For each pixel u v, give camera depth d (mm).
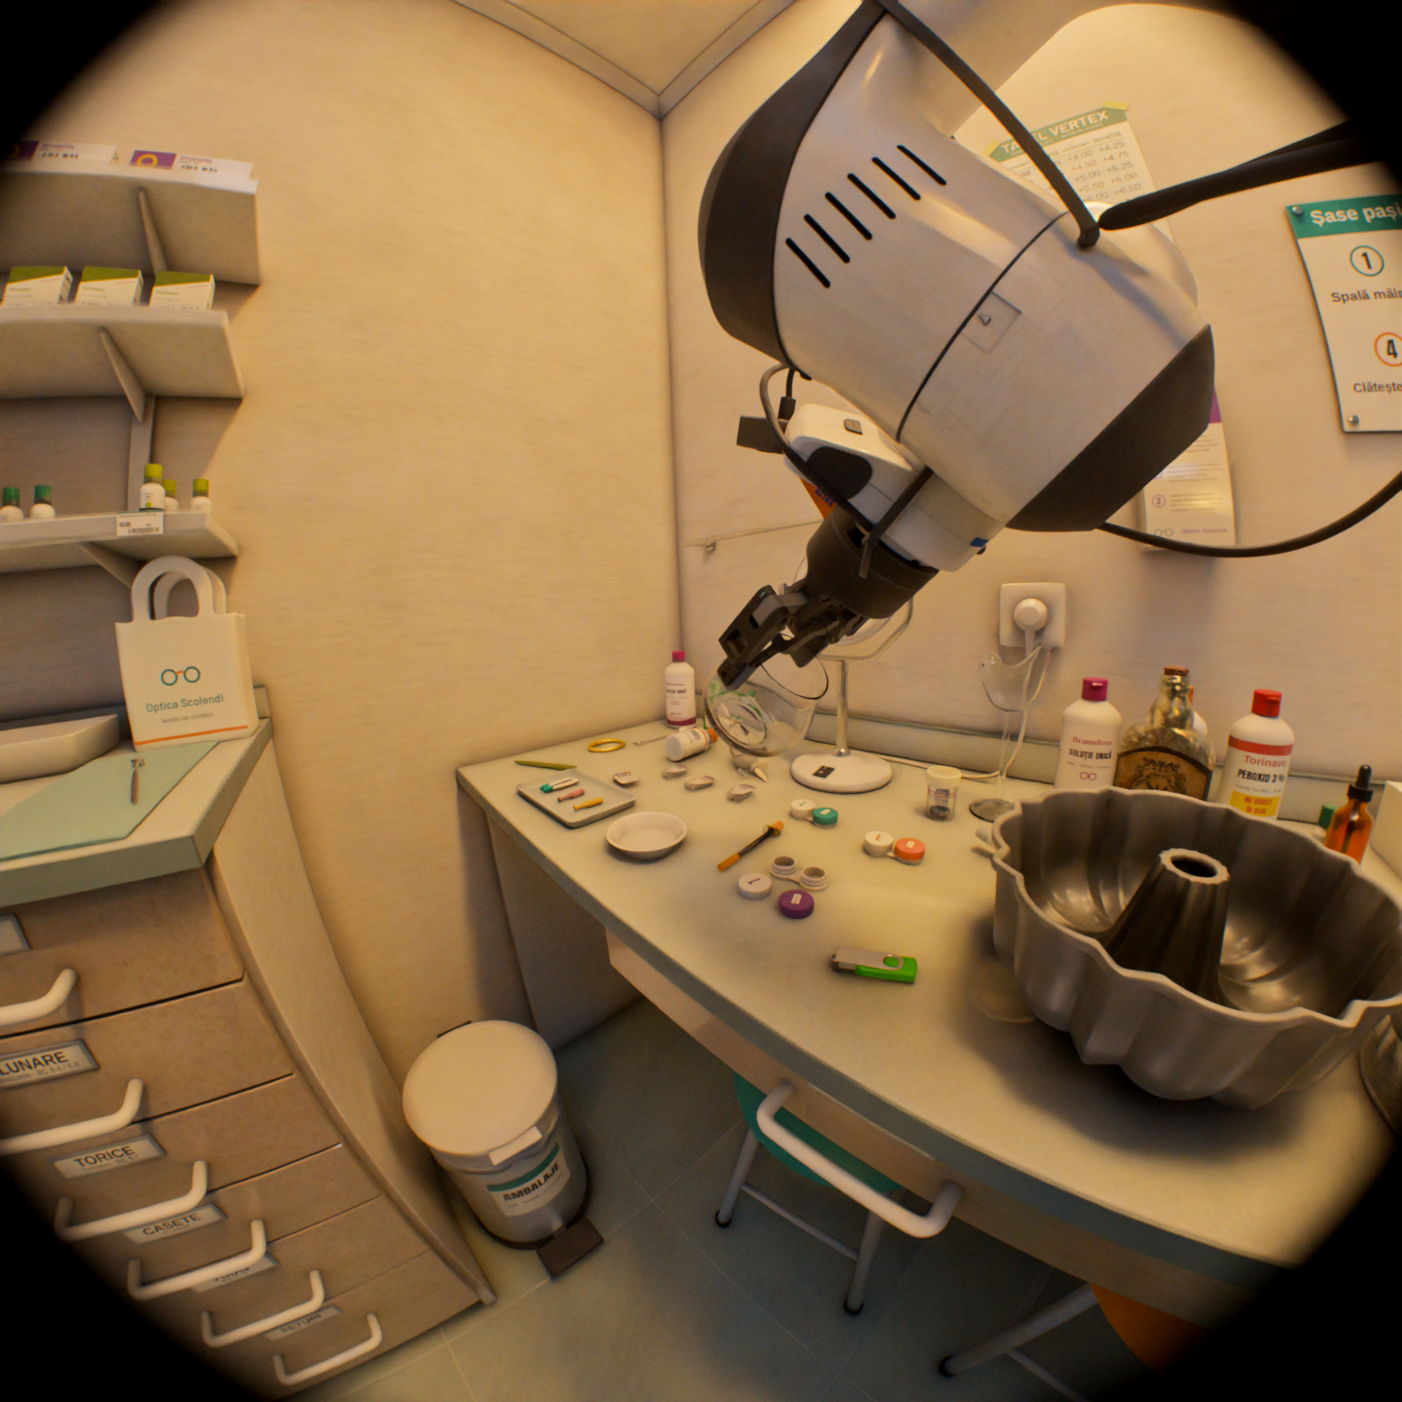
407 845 668
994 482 111
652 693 1027
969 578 592
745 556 899
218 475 441
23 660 276
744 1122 673
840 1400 194
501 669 778
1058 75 290
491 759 772
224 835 243
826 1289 353
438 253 594
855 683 754
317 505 545
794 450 202
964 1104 158
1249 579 329
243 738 401
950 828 450
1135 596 432
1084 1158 111
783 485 808
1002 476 107
